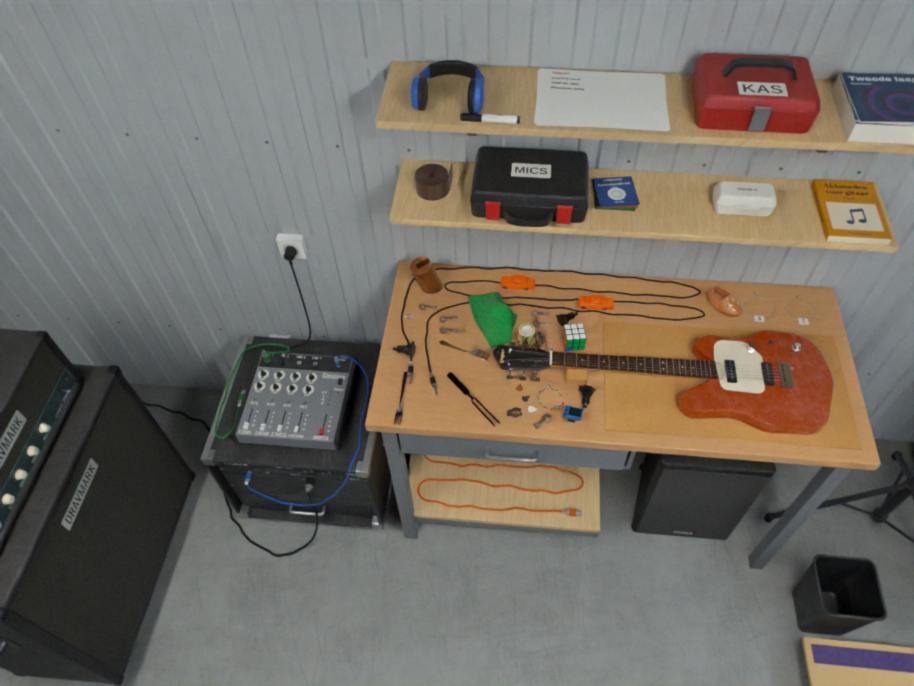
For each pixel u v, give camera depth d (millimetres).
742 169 1958
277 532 2774
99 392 2155
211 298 2624
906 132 1561
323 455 2338
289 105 1927
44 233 2424
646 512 2584
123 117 2011
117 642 2337
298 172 2111
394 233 2268
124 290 2644
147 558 2491
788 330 2190
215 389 3156
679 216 1886
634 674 2466
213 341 2846
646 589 2633
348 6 1690
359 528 2780
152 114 1993
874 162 1896
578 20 1659
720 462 2298
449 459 2748
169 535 2636
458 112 1667
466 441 2072
